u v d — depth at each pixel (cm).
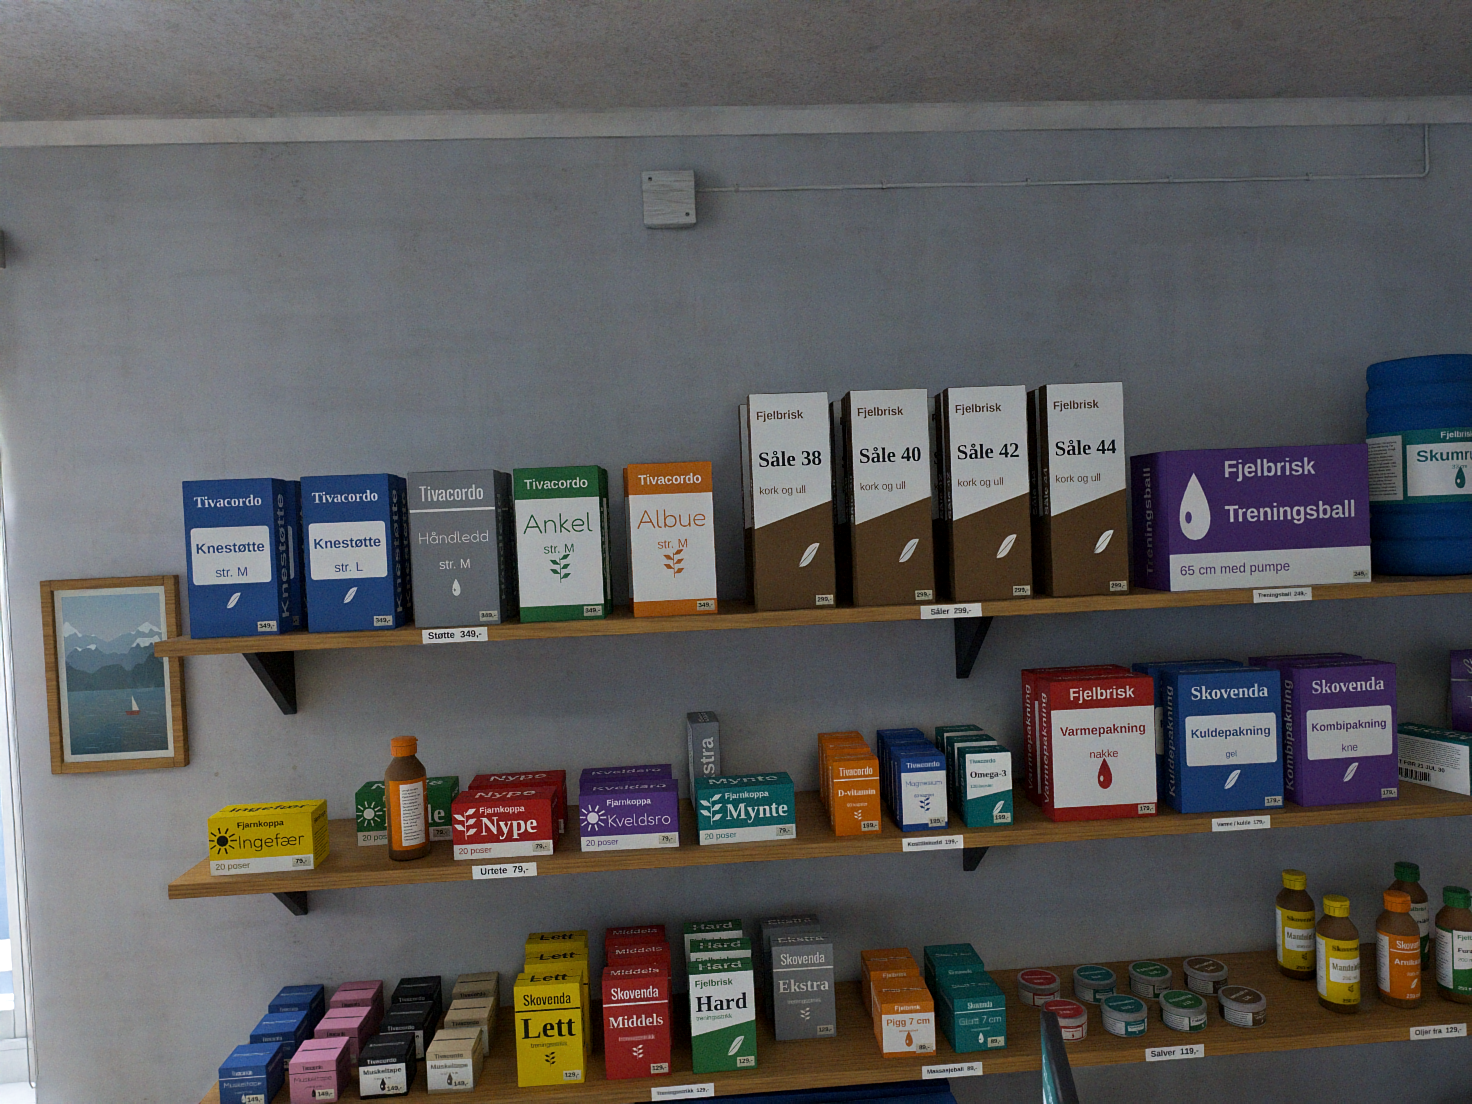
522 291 159.6
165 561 156.9
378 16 126.2
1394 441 152.2
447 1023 146.0
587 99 153.2
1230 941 170.2
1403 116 167.5
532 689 161.2
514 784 146.1
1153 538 146.8
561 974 140.8
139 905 157.8
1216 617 168.7
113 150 154.9
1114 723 142.4
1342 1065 172.0
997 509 140.5
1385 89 162.1
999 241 164.7
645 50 138.2
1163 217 166.4
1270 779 144.0
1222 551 142.9
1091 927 168.4
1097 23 136.0
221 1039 159.2
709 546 138.1
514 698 161.0
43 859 156.7
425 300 158.6
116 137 153.7
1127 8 132.2
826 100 157.3
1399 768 156.0
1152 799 143.0
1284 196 167.8
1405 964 148.3
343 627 134.9
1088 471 141.3
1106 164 165.6
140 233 155.5
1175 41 142.2
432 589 135.6
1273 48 145.7
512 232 159.3
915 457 139.7
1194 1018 144.7
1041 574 147.1
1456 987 149.6
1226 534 142.9
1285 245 168.0
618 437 161.2
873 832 140.5
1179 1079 170.1
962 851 166.6
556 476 136.3
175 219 155.8
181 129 153.7
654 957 145.9
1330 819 142.4
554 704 161.5
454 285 158.9
